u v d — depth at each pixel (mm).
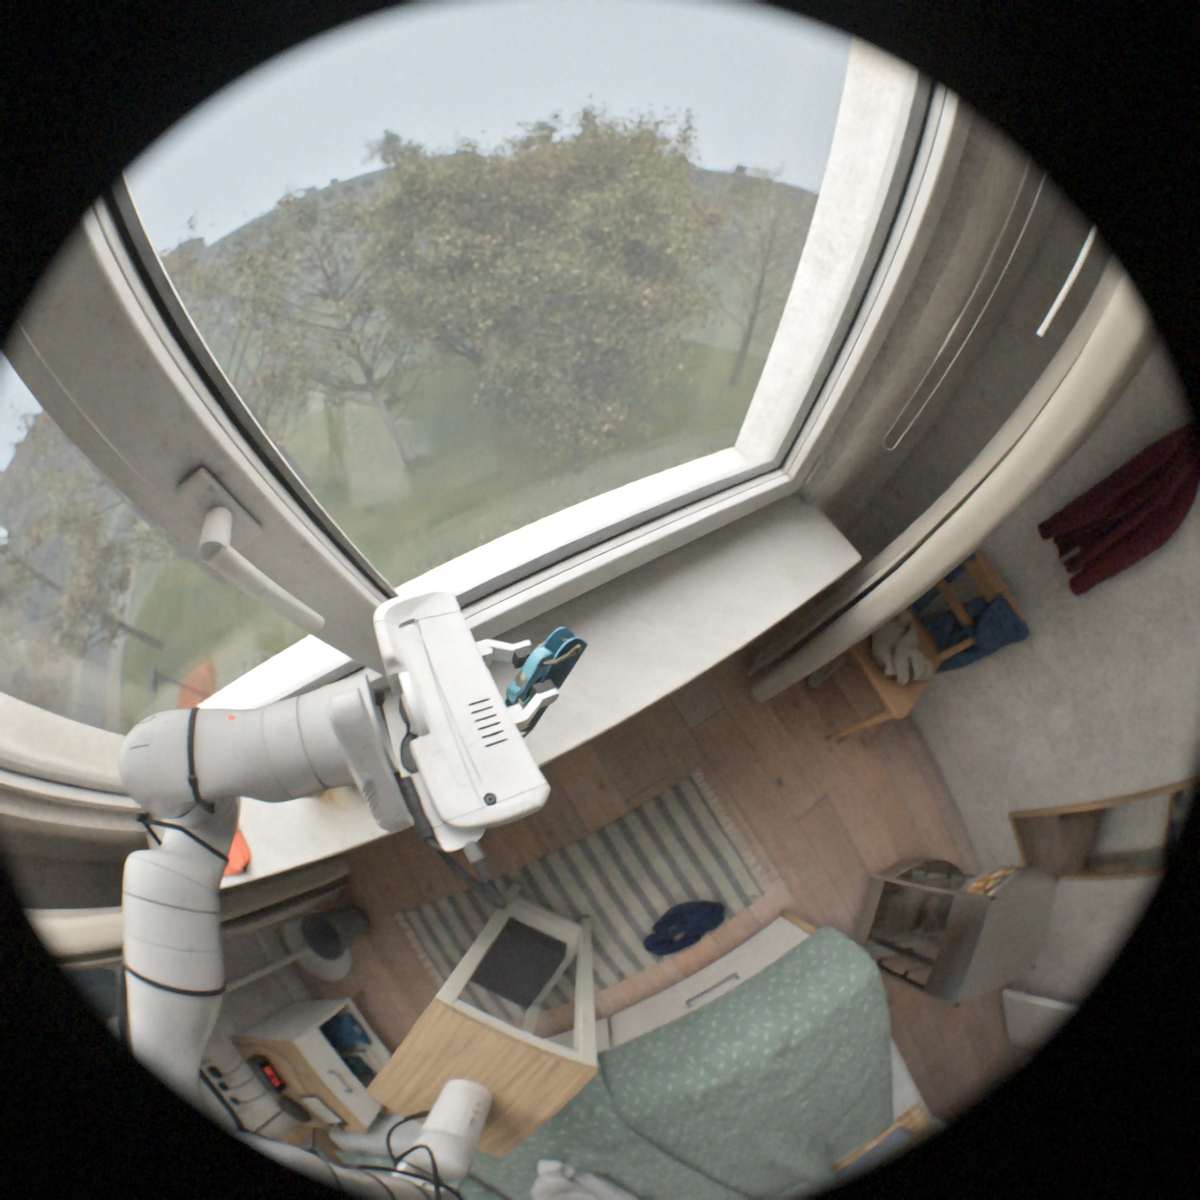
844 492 826
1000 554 705
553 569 528
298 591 261
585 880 1077
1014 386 433
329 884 939
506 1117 203
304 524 236
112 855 304
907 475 952
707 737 1311
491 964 745
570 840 1149
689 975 885
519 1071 272
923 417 664
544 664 303
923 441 828
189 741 128
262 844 406
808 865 1057
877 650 926
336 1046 503
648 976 893
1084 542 366
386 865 1068
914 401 537
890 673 890
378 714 256
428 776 200
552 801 1213
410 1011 765
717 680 1410
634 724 1339
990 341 427
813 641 909
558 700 545
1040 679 625
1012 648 733
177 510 137
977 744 942
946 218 134
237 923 442
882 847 1045
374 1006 749
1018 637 636
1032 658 653
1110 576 292
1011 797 751
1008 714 777
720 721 1337
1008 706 775
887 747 1243
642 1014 749
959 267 192
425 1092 218
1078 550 414
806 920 947
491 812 197
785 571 647
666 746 1300
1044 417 190
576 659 312
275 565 226
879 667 955
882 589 623
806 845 1096
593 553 541
